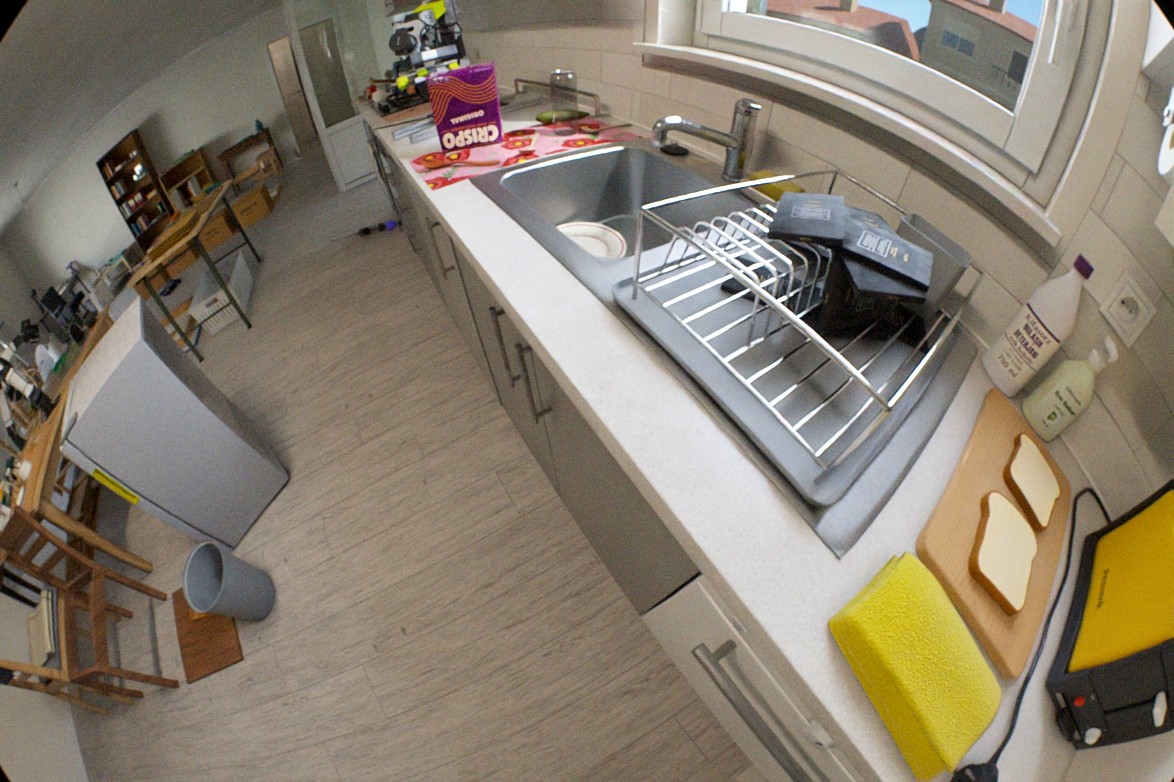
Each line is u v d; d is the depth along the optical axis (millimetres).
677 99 746
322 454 1339
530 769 762
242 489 1056
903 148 408
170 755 464
